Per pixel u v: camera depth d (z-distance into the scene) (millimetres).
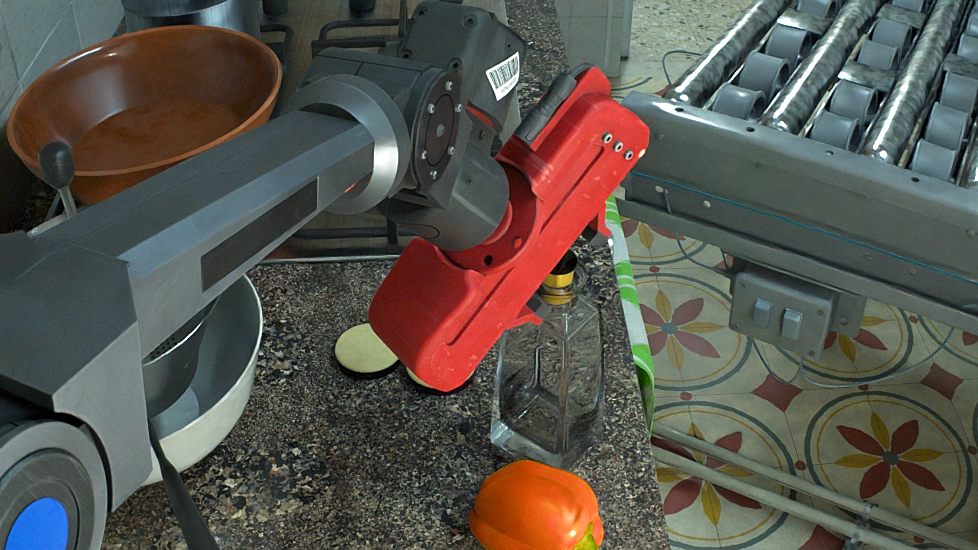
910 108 1453
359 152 375
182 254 277
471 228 516
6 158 979
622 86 2979
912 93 1484
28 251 253
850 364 2117
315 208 352
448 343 587
